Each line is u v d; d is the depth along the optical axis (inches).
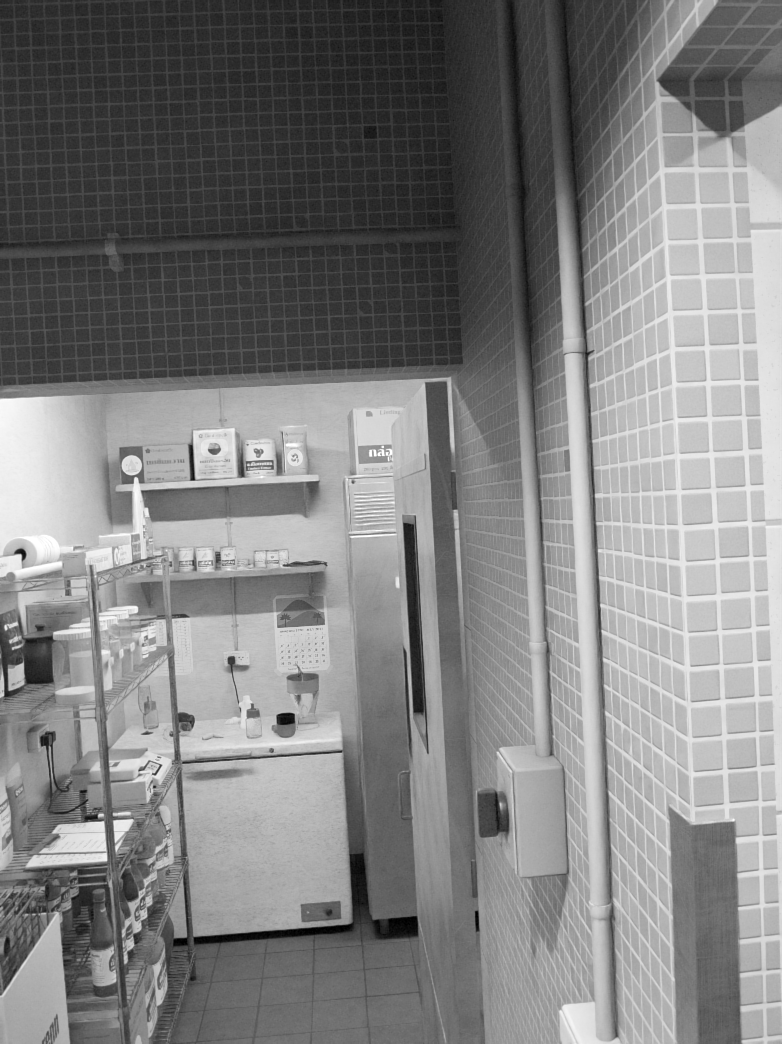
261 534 172.93
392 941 147.05
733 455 23.78
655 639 26.03
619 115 26.37
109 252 54.60
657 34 23.10
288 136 57.26
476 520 56.66
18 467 120.03
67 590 134.83
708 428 23.71
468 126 51.33
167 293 56.92
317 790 149.58
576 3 29.75
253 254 57.26
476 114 48.69
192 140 56.82
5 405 116.27
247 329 57.34
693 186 23.54
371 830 145.75
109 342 56.72
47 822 111.27
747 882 24.07
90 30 56.19
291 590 173.58
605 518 30.15
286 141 57.26
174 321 56.99
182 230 56.90
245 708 159.65
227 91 56.91
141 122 56.56
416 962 139.77
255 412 172.35
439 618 64.76
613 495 29.16
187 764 147.91
